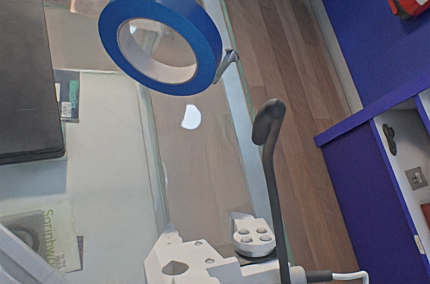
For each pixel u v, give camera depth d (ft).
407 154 4.583
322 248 4.833
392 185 4.385
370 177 4.701
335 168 5.316
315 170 5.363
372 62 5.862
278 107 0.215
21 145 0.797
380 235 4.606
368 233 4.793
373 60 5.841
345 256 4.965
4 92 0.826
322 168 5.450
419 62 5.087
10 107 0.819
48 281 0.713
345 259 4.943
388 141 4.461
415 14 4.776
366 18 5.919
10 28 0.896
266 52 5.934
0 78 0.835
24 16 0.926
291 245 4.618
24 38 0.902
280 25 6.422
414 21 5.121
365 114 4.604
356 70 6.196
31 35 0.914
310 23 6.899
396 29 5.402
